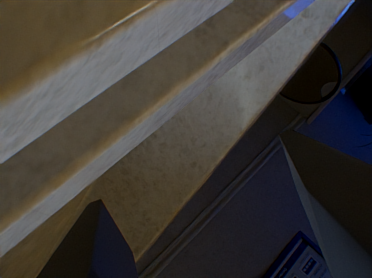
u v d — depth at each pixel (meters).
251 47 0.303
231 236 3.839
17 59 0.125
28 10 0.128
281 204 4.145
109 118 0.225
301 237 4.035
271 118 4.557
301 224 4.119
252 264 3.787
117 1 0.144
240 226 3.909
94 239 0.075
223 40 0.269
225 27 0.273
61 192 0.214
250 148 4.309
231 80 0.611
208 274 3.625
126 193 0.749
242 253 3.802
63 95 0.145
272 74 0.599
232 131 0.657
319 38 0.565
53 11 0.132
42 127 0.150
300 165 0.073
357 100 4.535
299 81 4.091
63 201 0.227
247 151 4.282
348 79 4.373
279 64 0.589
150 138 0.680
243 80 0.609
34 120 0.142
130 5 0.146
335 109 4.913
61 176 0.207
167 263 3.529
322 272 3.952
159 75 0.244
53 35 0.131
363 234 0.057
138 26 0.151
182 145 0.681
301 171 0.072
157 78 0.243
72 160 0.211
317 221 0.071
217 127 0.656
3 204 0.193
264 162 4.255
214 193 3.969
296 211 4.164
